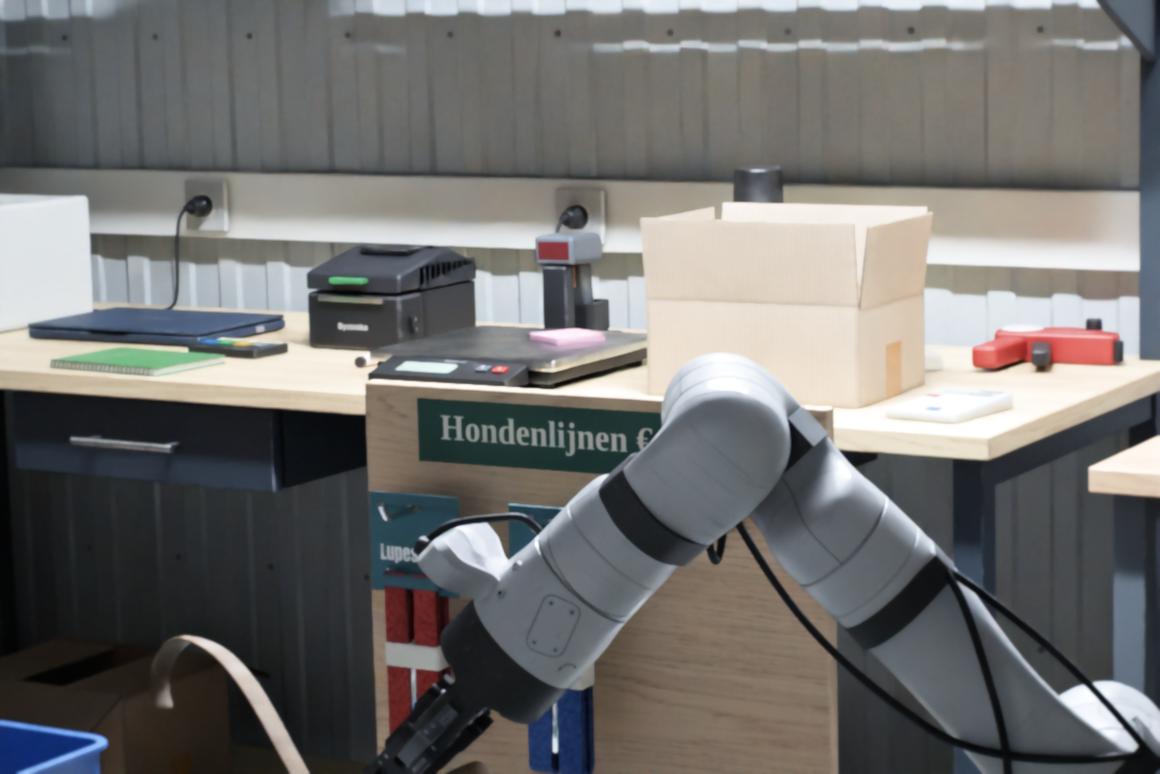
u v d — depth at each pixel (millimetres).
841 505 1592
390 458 2281
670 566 1603
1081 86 4064
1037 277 4139
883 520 1601
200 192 4830
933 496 4264
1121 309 4075
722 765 2175
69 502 5136
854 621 1614
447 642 1631
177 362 4093
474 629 1620
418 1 4608
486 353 3887
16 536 5209
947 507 4255
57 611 5185
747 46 4319
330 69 4720
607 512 1591
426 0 4602
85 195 4976
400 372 3868
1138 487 3362
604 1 4441
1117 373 3854
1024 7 4093
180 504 5010
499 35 4546
